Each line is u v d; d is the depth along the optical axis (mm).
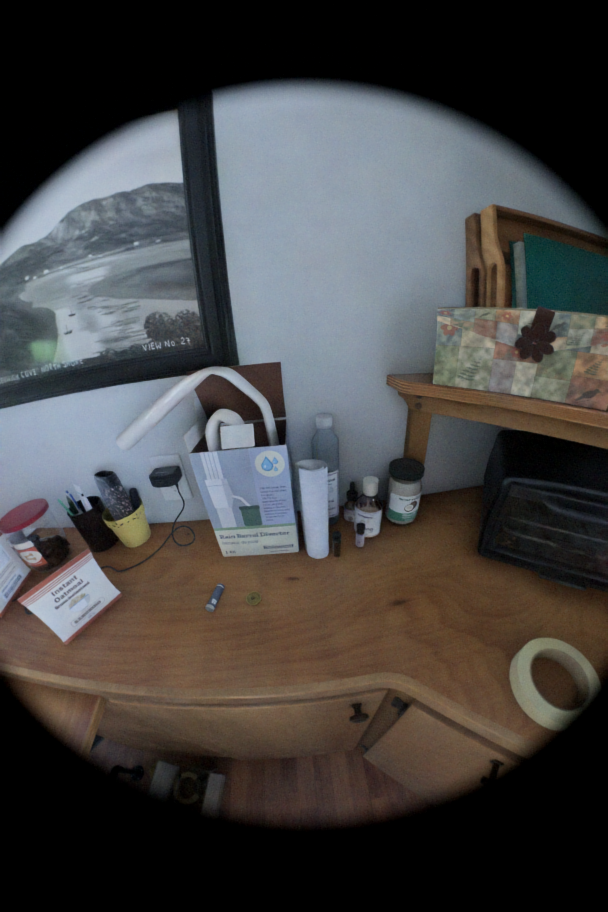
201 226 284
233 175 298
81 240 276
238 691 268
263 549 473
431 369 471
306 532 445
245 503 420
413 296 406
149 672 282
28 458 472
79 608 320
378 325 427
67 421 447
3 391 345
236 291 383
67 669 267
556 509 268
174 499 549
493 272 352
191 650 315
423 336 440
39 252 270
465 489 609
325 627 343
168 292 333
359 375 466
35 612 263
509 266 348
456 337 325
